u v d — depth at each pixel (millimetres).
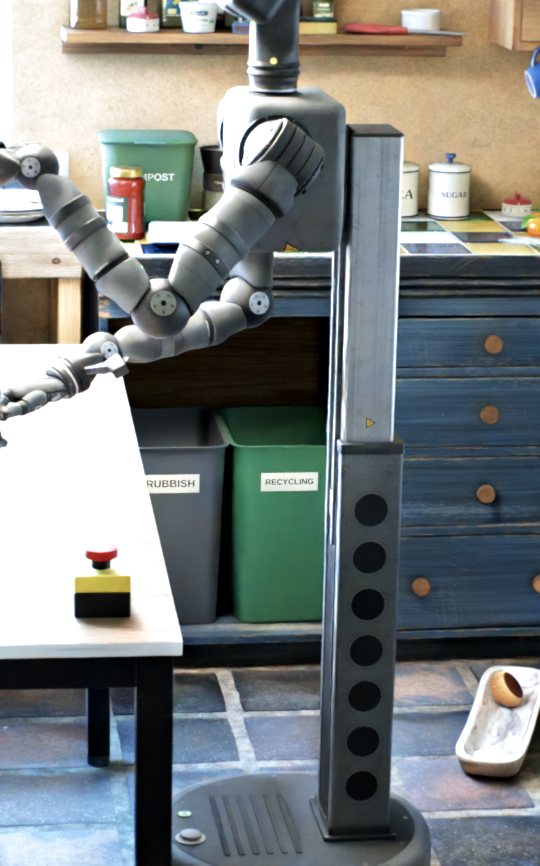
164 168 4927
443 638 4960
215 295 4640
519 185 5273
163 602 2833
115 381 3938
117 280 3072
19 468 3400
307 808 3679
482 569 4886
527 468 4839
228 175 3312
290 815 3652
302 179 3122
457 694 4778
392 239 3341
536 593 4917
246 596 4905
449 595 4891
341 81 5156
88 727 4350
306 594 4920
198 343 3483
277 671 4887
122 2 4960
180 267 3084
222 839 3556
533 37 4951
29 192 4829
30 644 2681
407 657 4961
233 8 3224
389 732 3534
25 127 5089
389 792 3563
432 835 4104
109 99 5098
